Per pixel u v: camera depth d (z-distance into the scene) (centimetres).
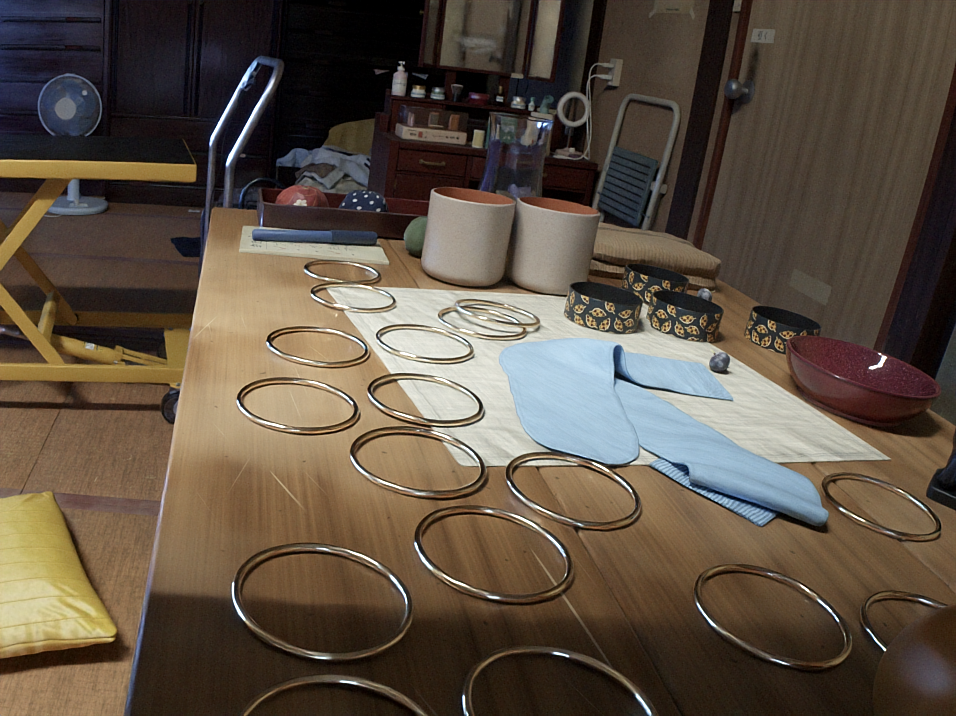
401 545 35.2
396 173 284.3
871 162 142.8
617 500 39.3
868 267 144.3
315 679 27.1
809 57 161.6
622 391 51.8
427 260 74.8
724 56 197.1
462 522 37.1
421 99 298.4
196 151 430.8
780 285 175.1
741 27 186.7
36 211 180.8
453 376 53.1
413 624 30.4
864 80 143.5
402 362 54.9
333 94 412.8
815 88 160.1
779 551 35.1
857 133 146.7
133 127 428.8
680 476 41.3
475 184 319.2
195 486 39.2
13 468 178.4
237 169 434.1
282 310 64.1
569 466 42.5
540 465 42.3
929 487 39.9
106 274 317.3
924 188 126.5
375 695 26.9
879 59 138.4
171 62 413.1
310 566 33.6
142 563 149.4
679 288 71.4
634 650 28.9
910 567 33.7
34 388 217.3
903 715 20.9
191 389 49.5
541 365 55.3
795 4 165.3
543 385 51.9
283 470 40.9
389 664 28.3
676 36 222.9
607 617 30.7
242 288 68.9
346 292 69.2
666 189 230.8
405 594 31.5
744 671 27.6
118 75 417.8
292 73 410.8
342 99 414.3
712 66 201.9
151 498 170.0
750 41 185.2
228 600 31.4
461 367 54.7
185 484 39.3
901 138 133.6
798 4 164.1
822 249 159.4
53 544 135.8
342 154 395.3
